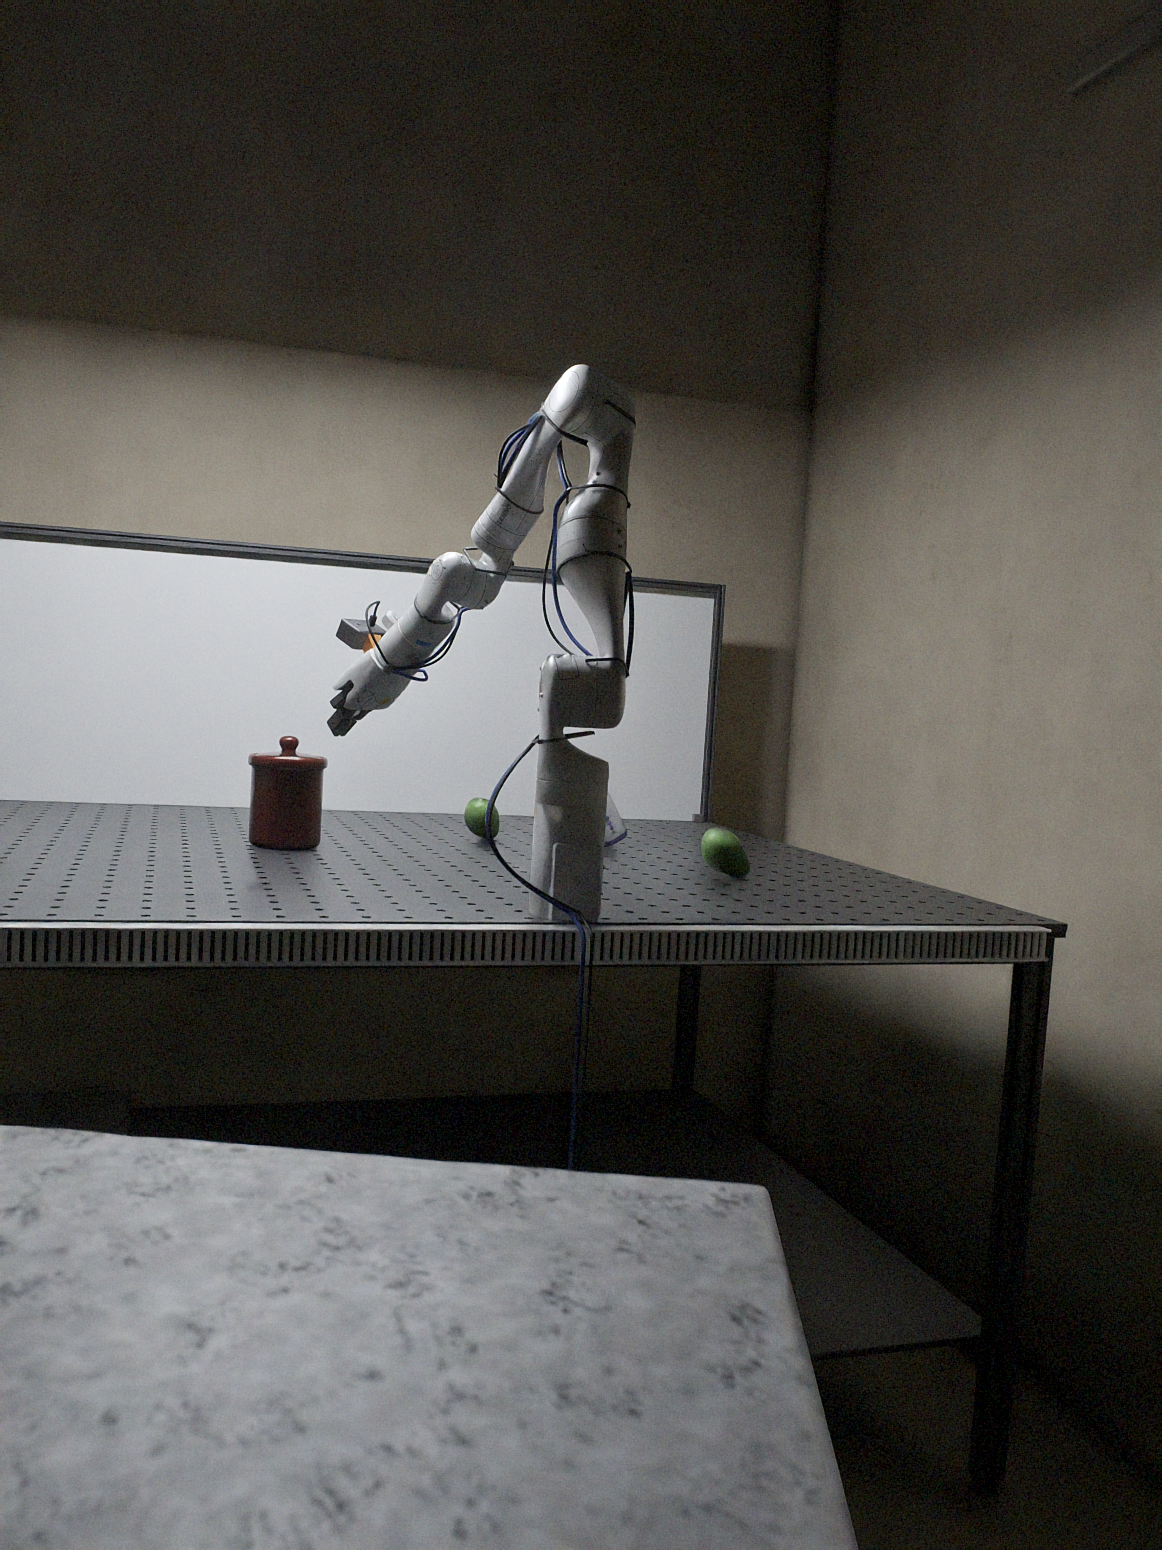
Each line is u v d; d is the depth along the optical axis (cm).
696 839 266.6
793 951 167.9
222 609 270.6
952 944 174.8
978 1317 196.7
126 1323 58.7
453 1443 50.9
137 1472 47.7
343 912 158.4
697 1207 76.5
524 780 293.1
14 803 256.3
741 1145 268.2
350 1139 258.0
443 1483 48.3
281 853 207.7
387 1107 278.9
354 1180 77.5
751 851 250.4
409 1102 283.1
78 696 263.6
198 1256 66.0
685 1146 265.7
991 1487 189.2
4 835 208.8
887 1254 218.1
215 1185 75.3
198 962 145.6
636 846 247.2
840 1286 204.9
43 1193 72.5
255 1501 46.5
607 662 162.4
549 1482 48.8
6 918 141.9
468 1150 255.9
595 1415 53.6
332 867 195.7
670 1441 52.0
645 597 298.1
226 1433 50.6
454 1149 256.0
